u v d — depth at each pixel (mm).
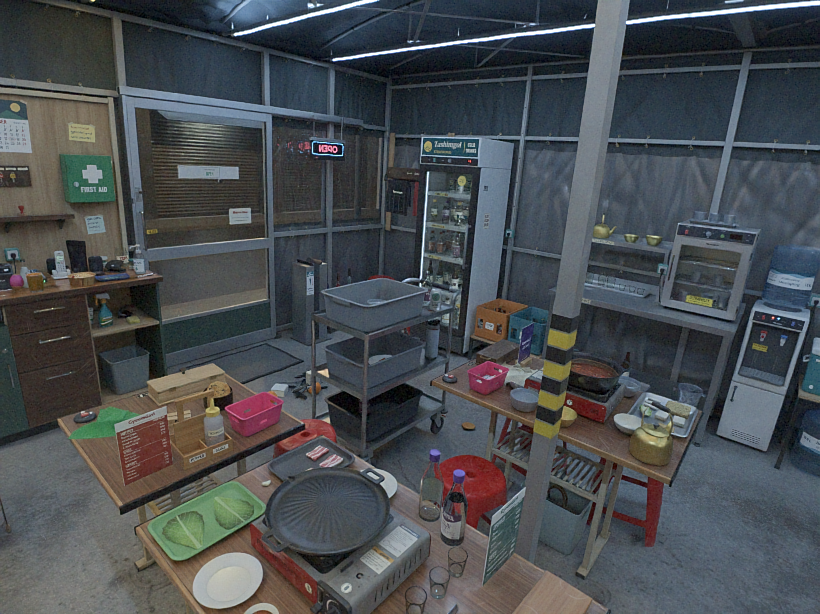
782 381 2896
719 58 3120
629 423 1864
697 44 3182
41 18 2704
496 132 4304
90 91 2948
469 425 3156
